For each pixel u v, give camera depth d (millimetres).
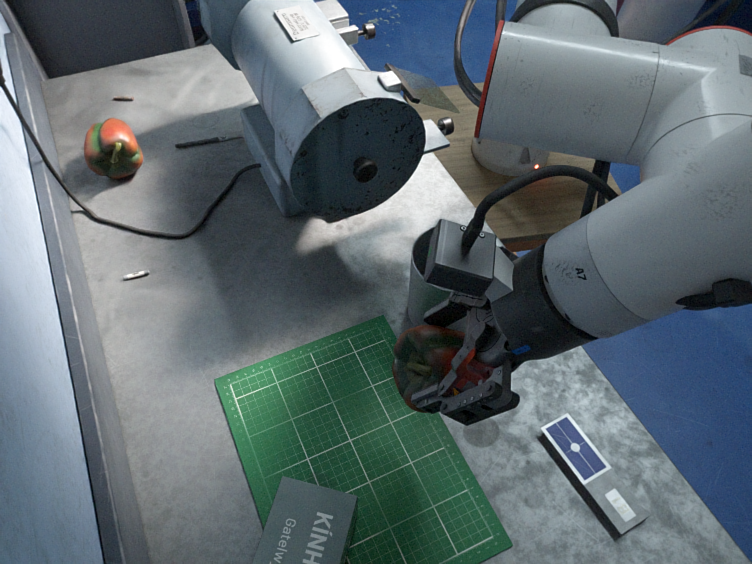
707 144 334
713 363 1644
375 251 828
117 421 664
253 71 758
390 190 752
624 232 348
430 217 867
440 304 538
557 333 400
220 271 804
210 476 641
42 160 796
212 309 767
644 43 393
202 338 741
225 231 846
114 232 842
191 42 1208
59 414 535
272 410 683
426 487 634
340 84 644
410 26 2615
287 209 845
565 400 698
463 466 648
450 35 2578
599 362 1640
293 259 818
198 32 2033
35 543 393
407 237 844
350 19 2642
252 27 765
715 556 602
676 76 376
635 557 600
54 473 471
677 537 612
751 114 344
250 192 892
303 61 698
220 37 852
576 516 622
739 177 301
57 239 716
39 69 1147
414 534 606
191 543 601
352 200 736
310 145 641
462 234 410
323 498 567
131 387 701
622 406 695
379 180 729
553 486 639
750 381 1614
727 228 308
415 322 745
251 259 817
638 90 378
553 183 1128
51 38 1187
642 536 612
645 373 1623
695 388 1599
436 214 871
